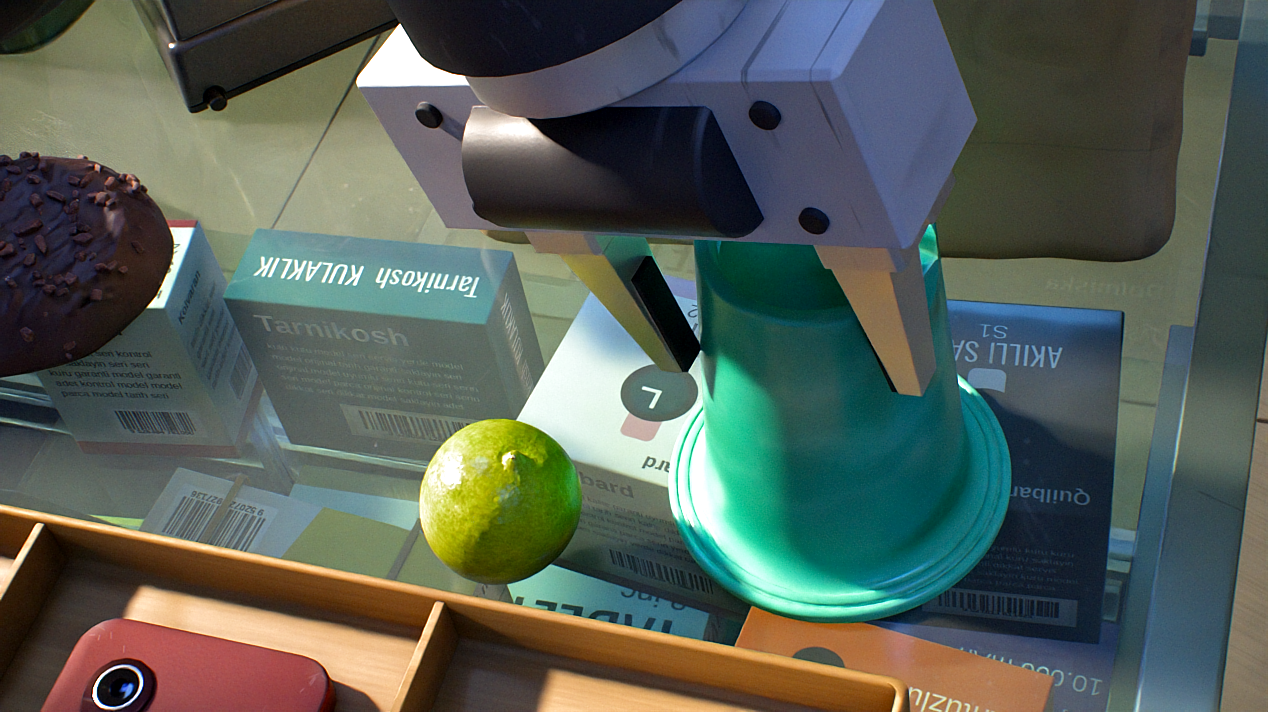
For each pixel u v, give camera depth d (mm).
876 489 464
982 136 520
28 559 511
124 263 587
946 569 486
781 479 464
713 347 450
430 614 480
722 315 436
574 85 355
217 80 641
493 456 482
